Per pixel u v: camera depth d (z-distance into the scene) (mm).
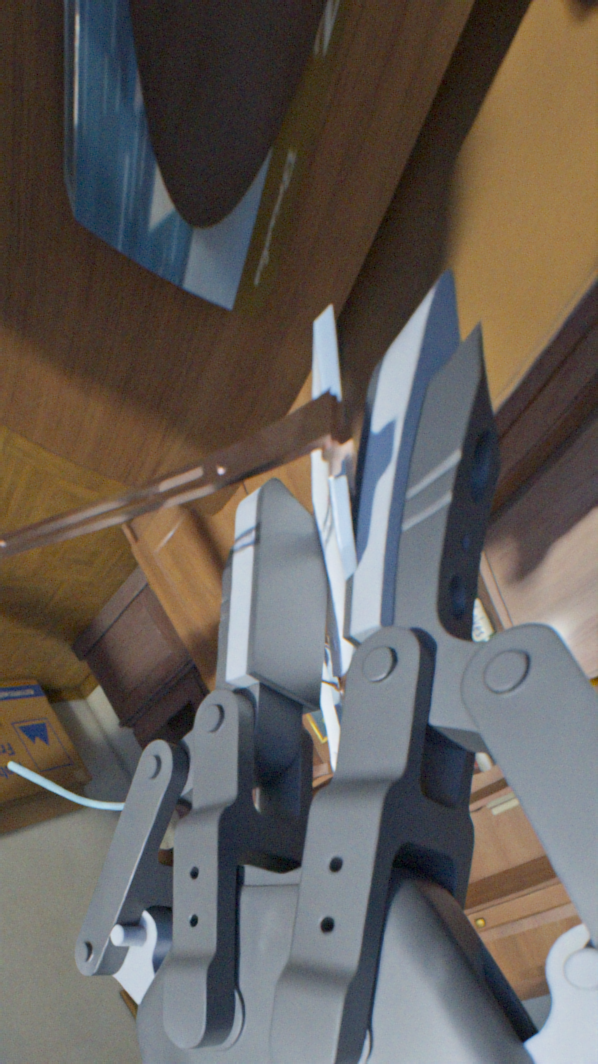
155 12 379
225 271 455
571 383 1191
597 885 62
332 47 443
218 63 403
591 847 62
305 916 85
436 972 78
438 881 99
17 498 1462
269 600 103
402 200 582
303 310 526
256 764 114
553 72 552
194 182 416
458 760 93
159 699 2251
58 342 422
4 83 366
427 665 79
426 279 582
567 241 556
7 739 2221
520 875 1856
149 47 382
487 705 71
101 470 508
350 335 609
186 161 410
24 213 385
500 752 70
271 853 110
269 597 103
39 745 2325
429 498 82
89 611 2144
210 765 108
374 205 524
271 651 105
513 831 1949
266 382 544
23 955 2122
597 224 552
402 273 587
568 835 64
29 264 395
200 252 438
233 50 406
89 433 474
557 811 65
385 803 77
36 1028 2071
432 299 82
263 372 535
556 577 1351
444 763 94
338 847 81
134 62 382
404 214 582
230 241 448
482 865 2056
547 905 1661
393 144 511
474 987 76
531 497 1334
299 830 116
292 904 94
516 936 1751
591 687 63
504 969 1816
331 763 199
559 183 555
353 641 89
